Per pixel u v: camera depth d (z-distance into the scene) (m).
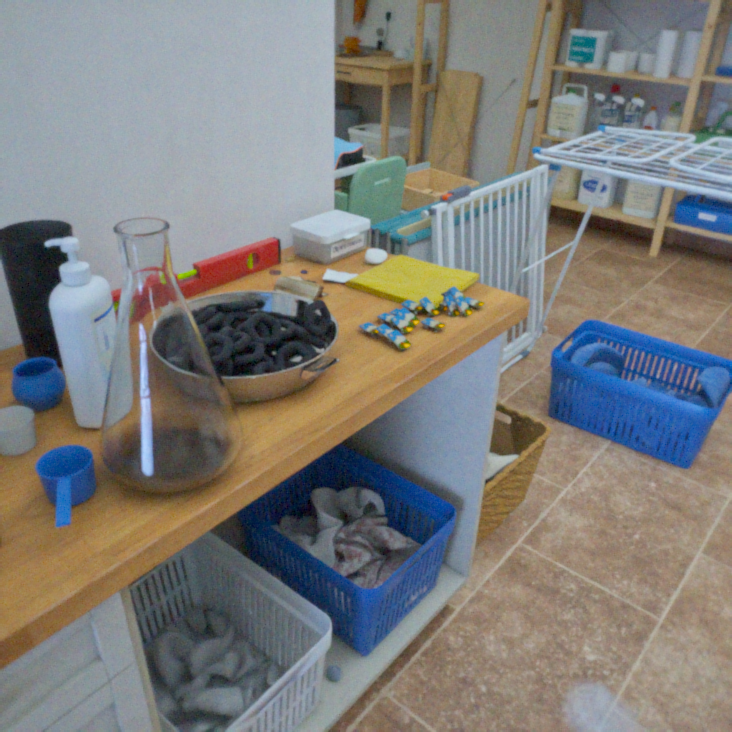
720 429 2.421
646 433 2.254
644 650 1.620
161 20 1.077
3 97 0.938
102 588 0.675
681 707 1.491
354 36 5.039
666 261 3.840
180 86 1.145
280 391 0.940
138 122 1.108
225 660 1.366
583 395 2.324
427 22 4.612
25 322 0.955
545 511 2.032
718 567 1.852
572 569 1.834
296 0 1.268
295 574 1.485
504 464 1.941
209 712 1.307
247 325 1.007
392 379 1.001
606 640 1.640
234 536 1.645
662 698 1.509
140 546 0.702
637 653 1.610
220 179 1.277
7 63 0.927
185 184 1.221
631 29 3.812
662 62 3.528
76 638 0.709
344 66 4.616
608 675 1.557
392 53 4.810
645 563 1.859
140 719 0.826
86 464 0.779
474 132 4.697
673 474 2.195
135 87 1.083
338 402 0.945
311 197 1.485
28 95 0.963
